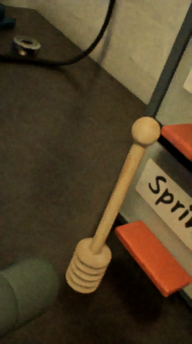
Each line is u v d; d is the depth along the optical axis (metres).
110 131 0.375
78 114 0.383
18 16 0.575
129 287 0.228
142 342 0.202
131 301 0.220
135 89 0.471
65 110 0.382
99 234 0.197
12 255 0.221
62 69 0.463
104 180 0.307
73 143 0.337
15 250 0.224
